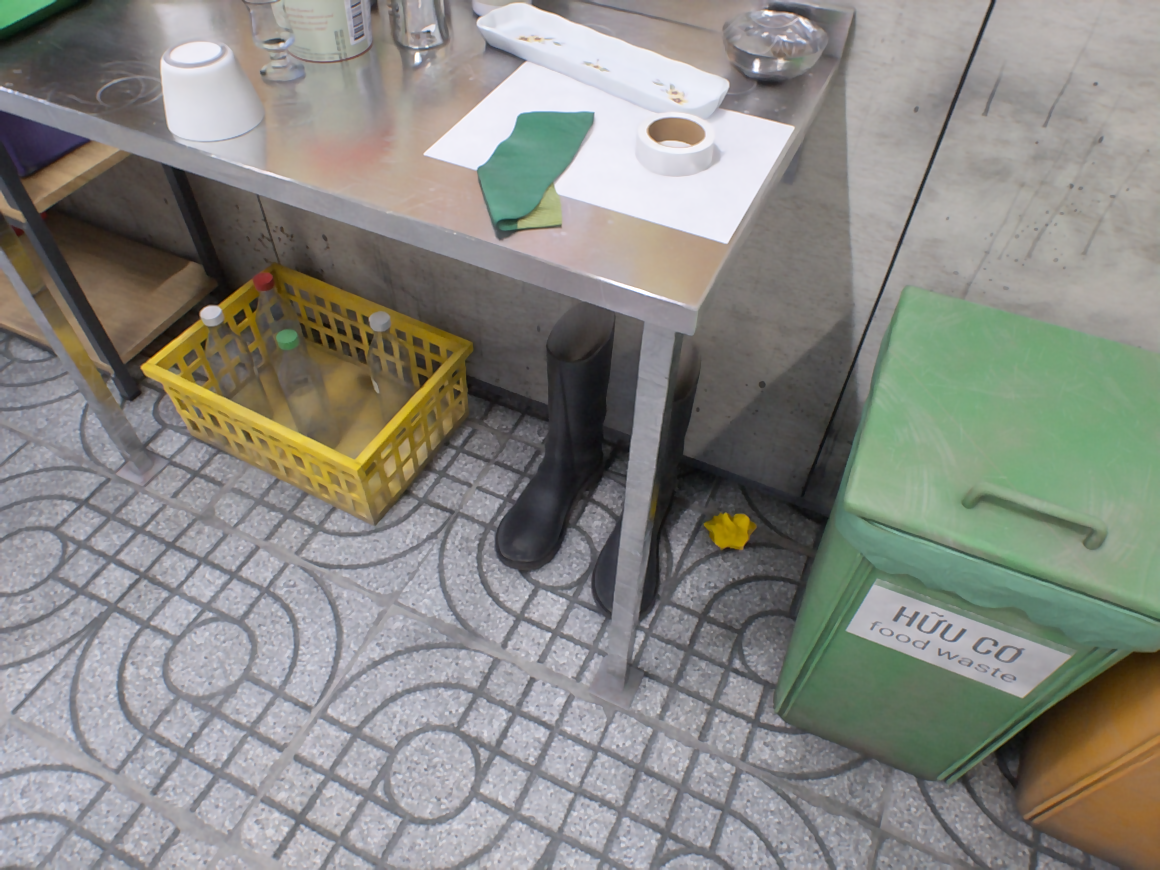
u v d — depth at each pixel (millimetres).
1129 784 959
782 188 1068
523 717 1234
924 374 901
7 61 859
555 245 682
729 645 1318
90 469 1510
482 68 877
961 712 1004
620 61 881
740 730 1230
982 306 978
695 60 902
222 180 774
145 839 1112
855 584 896
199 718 1220
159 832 1118
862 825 1148
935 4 849
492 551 1420
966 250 1019
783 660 1304
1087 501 795
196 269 1731
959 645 900
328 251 1563
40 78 838
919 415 862
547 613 1346
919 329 949
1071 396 886
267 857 1102
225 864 1095
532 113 795
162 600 1343
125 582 1362
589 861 1109
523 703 1248
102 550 1400
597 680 1270
